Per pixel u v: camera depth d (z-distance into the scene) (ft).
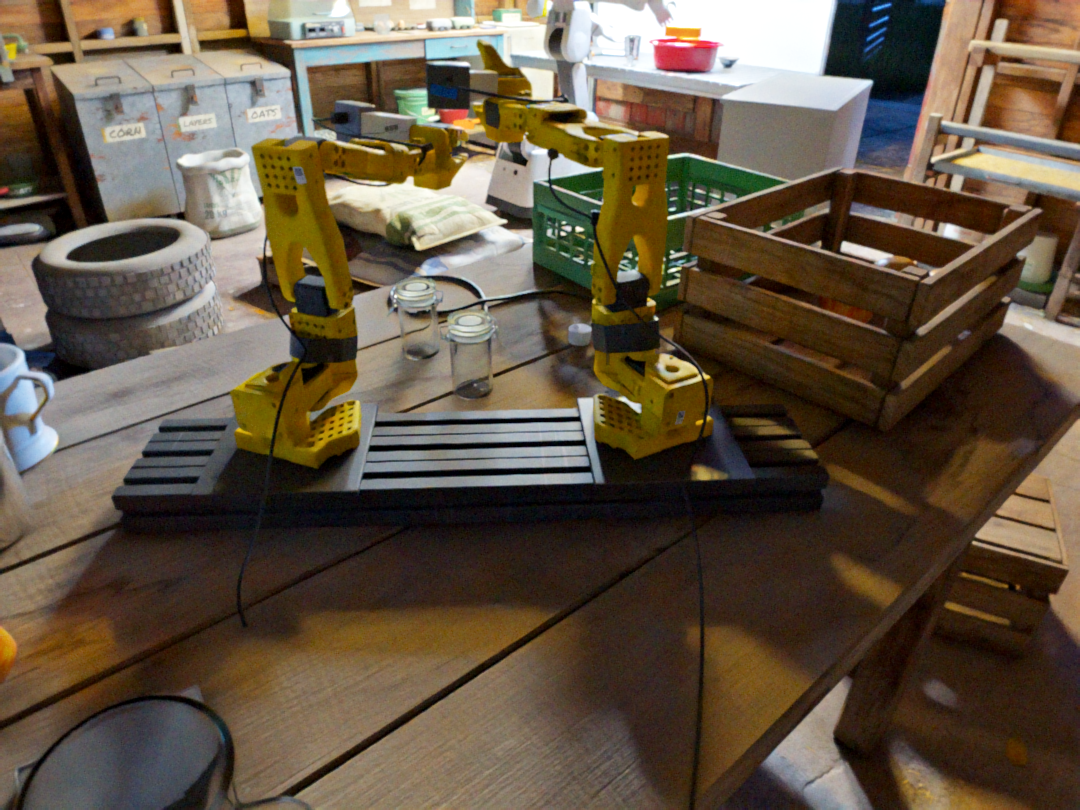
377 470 2.021
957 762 4.083
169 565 1.874
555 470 2.046
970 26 10.435
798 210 3.227
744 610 1.765
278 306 9.517
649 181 1.925
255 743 1.446
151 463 2.036
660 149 1.892
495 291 3.460
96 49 12.691
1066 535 5.767
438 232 8.914
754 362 2.710
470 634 1.697
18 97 12.220
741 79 11.449
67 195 11.589
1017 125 10.668
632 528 2.022
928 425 2.485
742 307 2.661
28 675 1.567
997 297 2.839
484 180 15.082
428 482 1.977
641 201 1.971
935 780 3.991
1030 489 4.921
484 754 1.435
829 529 2.021
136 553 1.910
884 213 13.460
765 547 1.958
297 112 15.295
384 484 1.967
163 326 7.870
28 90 11.745
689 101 15.221
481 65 16.733
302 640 1.674
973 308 2.619
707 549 1.950
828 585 1.837
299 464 2.008
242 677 1.582
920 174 10.056
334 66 15.684
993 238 2.529
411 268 8.714
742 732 1.479
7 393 2.109
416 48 14.439
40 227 11.618
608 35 12.958
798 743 4.205
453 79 2.245
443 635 1.694
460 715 1.511
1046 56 9.268
